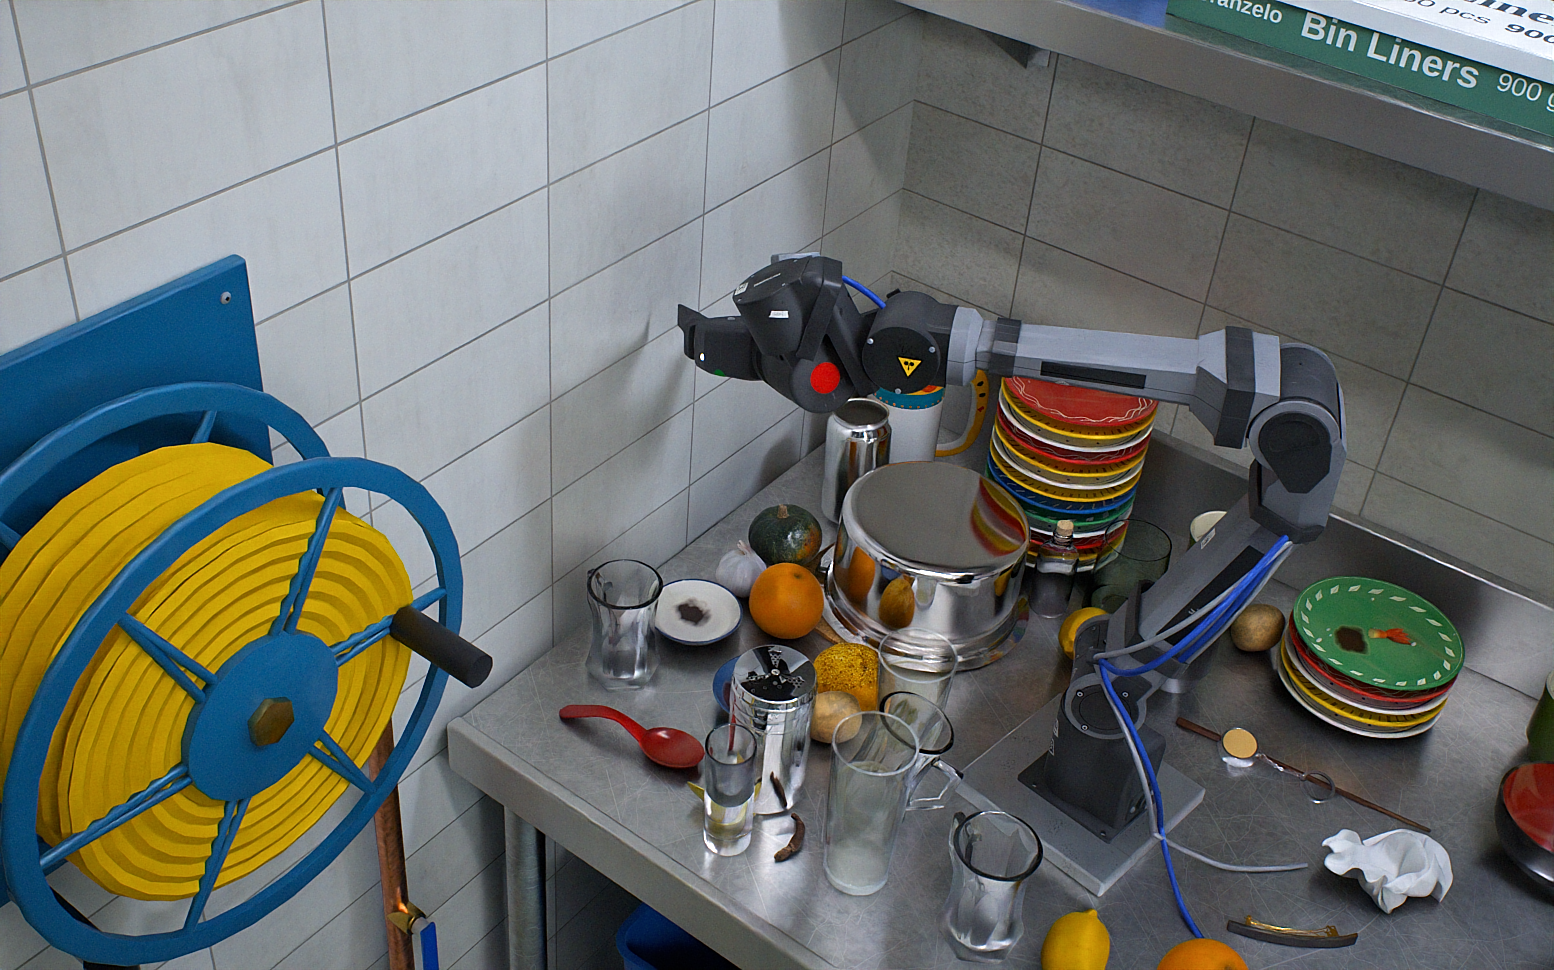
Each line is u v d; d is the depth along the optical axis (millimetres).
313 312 1091
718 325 1261
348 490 1194
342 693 1009
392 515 1247
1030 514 1557
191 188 967
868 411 1636
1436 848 1297
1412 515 1523
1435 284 1411
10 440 916
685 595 1533
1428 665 1425
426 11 1064
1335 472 1092
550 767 1362
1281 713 1469
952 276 1732
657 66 1289
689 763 1363
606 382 1413
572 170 1255
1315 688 1456
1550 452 1415
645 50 1268
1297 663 1450
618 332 1396
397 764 1083
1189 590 1195
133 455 993
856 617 1512
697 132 1371
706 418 1580
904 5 1568
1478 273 1384
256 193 1009
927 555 1453
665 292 1431
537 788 1338
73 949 899
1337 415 1084
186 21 918
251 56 964
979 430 1715
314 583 946
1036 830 1317
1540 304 1364
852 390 1196
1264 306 1522
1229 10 1176
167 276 979
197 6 919
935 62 1626
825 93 1515
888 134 1647
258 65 971
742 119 1419
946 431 1800
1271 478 1115
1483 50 1070
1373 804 1380
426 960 1412
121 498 912
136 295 966
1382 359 1472
